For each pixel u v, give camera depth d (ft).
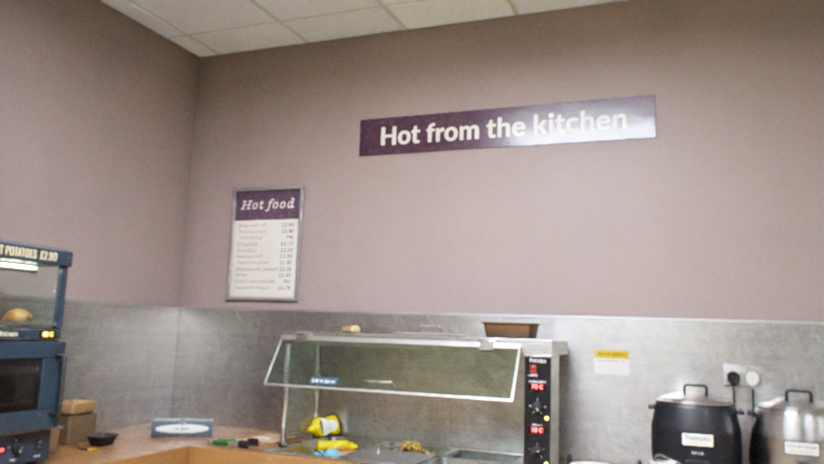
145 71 12.905
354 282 12.336
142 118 12.810
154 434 11.213
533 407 9.499
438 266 11.815
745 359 9.942
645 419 10.301
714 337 10.126
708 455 8.783
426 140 12.208
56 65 11.117
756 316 9.980
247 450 10.322
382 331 11.999
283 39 13.259
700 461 8.766
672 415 9.076
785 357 9.766
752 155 10.303
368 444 11.557
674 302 10.399
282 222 13.012
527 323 10.081
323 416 12.168
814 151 10.016
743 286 10.096
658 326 10.420
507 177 11.604
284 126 13.338
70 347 11.230
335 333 10.791
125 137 12.420
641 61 11.084
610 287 10.759
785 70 10.308
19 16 10.528
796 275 9.873
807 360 9.665
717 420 8.876
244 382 12.834
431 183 12.079
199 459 10.461
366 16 12.171
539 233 11.276
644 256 10.645
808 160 10.028
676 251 10.491
